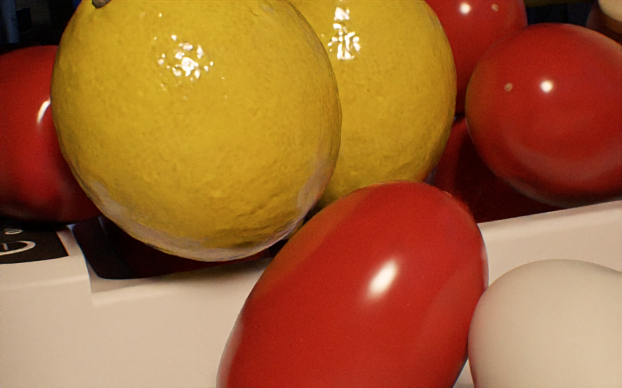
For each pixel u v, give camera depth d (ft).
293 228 1.271
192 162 1.177
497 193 1.548
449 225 1.138
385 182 1.169
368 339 1.108
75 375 1.300
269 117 1.190
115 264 1.668
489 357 1.099
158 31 1.174
